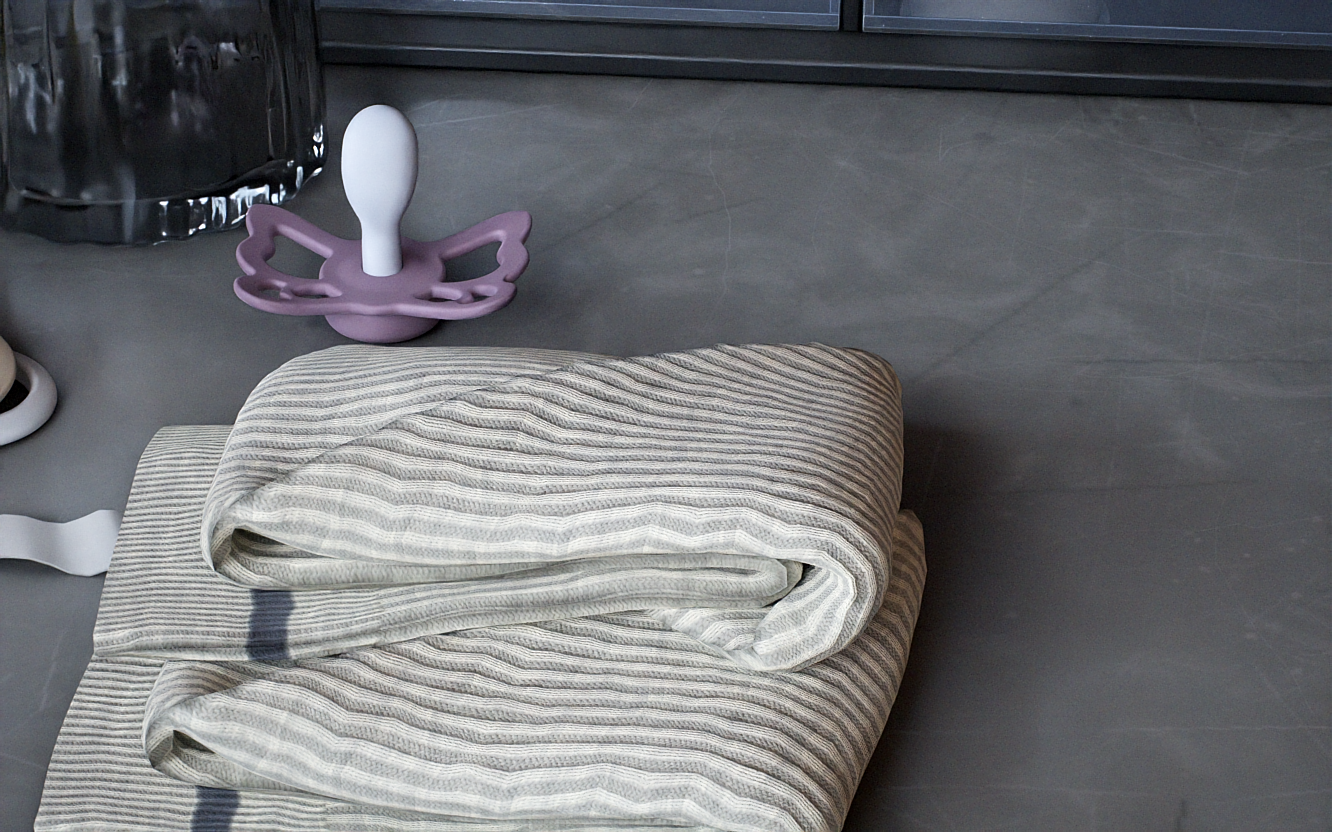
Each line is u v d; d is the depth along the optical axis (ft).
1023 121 2.610
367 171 2.322
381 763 1.900
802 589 1.968
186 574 2.035
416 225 2.487
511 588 1.984
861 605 1.932
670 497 1.953
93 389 2.316
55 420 2.286
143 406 2.299
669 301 2.405
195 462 2.149
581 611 1.970
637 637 1.975
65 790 1.959
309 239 2.397
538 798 1.884
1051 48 2.657
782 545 1.933
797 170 2.551
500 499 1.969
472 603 1.972
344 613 1.991
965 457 2.254
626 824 1.912
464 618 1.971
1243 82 2.622
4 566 2.156
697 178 2.541
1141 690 2.059
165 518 2.093
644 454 1.997
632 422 2.031
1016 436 2.273
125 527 2.087
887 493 2.016
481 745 1.901
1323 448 2.263
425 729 1.909
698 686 1.933
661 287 2.420
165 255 2.453
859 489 1.987
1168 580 2.147
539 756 1.893
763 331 2.375
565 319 2.386
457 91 2.646
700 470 1.976
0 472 2.238
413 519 1.967
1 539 2.162
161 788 1.960
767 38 2.669
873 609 1.941
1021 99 2.637
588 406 2.038
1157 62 2.639
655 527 1.943
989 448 2.262
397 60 2.667
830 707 1.937
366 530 1.970
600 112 2.620
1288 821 1.964
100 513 2.170
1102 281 2.427
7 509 2.205
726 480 1.963
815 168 2.553
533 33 2.675
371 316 2.333
